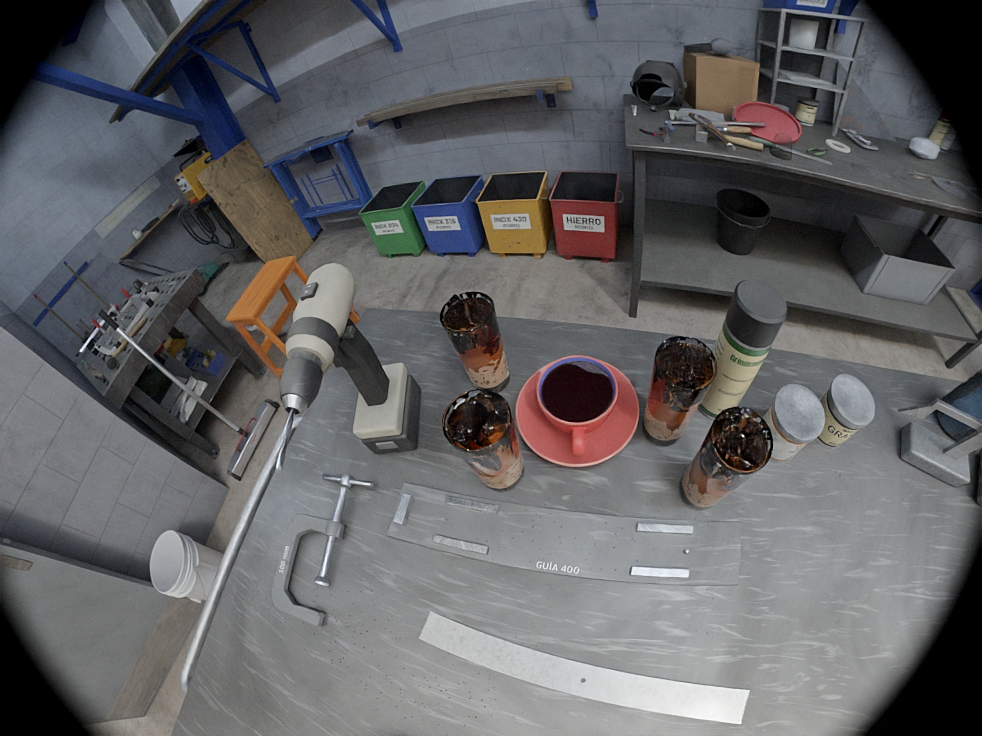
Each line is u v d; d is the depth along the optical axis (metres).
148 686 0.919
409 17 1.379
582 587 0.365
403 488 0.488
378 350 0.671
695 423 0.445
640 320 1.708
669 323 1.654
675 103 1.286
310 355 0.342
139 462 1.167
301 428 0.605
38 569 0.586
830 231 1.428
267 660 0.361
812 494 0.330
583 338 0.577
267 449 1.784
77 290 2.202
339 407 0.612
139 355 1.282
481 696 0.307
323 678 0.342
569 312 1.845
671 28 1.075
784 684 0.214
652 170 1.779
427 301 2.154
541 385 0.466
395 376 0.520
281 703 0.319
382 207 2.453
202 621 0.423
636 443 0.454
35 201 1.613
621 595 0.347
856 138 0.895
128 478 1.106
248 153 2.337
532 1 1.184
